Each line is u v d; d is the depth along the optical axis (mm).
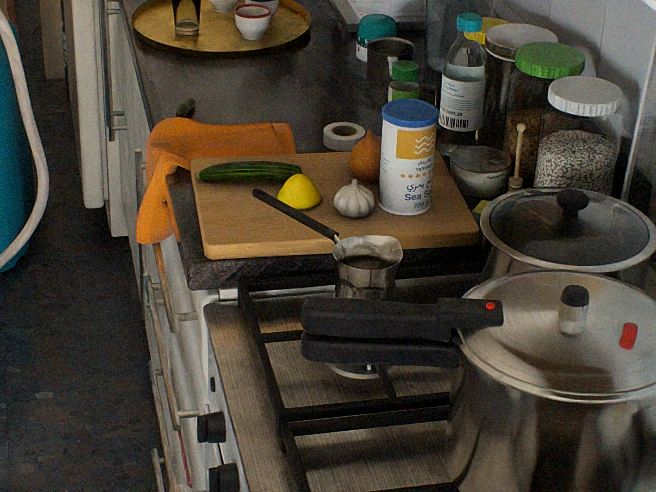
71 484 2747
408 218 1823
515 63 1933
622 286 1381
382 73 2263
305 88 2242
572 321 1311
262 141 2054
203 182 1891
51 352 3145
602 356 1268
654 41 1703
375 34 2312
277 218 1811
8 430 2891
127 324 3256
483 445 1312
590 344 1282
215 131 2077
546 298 1348
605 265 1560
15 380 3046
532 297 1351
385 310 1323
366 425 1507
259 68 2308
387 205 1833
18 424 2910
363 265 1644
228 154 2003
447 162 2022
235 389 1600
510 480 1305
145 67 2296
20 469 2782
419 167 1798
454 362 1336
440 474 1478
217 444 1759
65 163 3976
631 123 1884
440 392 1550
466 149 1970
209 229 1779
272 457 1494
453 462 1371
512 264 1588
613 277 1569
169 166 1953
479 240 1823
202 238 1785
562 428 1256
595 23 1977
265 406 1573
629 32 1868
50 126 4189
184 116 2117
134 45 2382
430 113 1788
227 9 2516
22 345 3165
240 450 1504
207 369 1835
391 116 1773
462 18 1937
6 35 3103
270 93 2220
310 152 2036
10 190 3356
